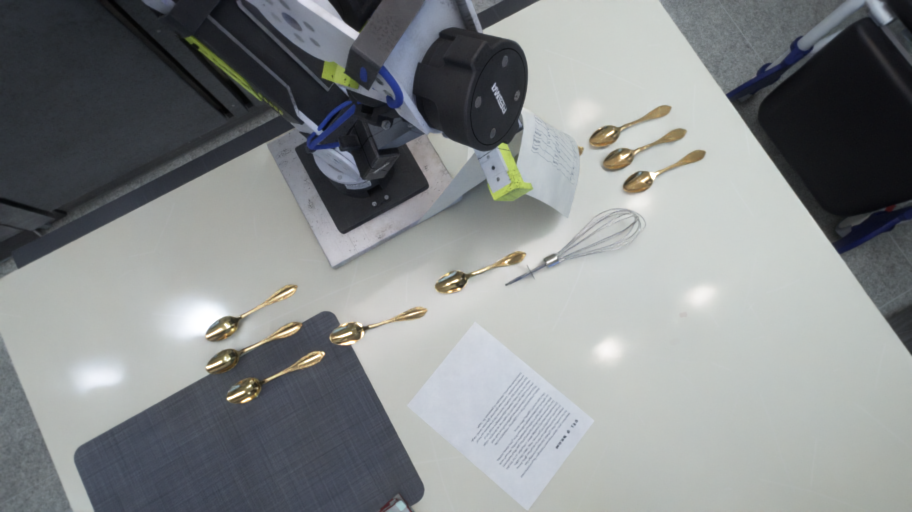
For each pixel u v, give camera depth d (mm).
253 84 425
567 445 622
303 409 628
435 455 621
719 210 675
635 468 618
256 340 645
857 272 1455
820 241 667
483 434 624
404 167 651
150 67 1110
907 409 631
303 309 652
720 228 670
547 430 625
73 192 1358
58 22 913
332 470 616
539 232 669
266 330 647
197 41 395
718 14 1597
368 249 654
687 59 713
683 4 1603
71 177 1300
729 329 647
